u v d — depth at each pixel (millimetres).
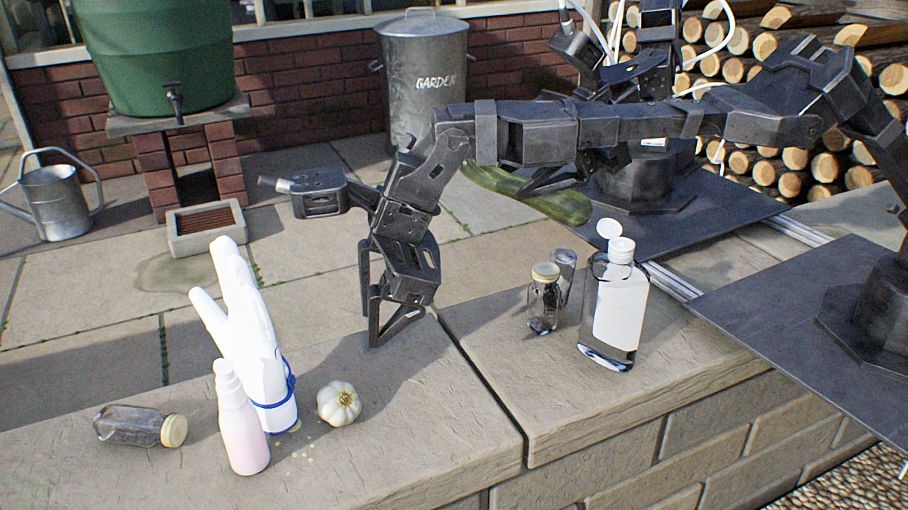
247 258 2027
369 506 564
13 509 548
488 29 3079
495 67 3199
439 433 626
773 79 533
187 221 2144
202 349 1615
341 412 618
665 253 884
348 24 2760
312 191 479
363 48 2855
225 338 619
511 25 3122
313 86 2839
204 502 556
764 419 918
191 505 553
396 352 740
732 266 895
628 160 612
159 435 593
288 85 2794
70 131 2489
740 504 1042
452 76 2555
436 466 589
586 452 729
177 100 1991
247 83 2706
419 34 2407
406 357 731
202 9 1979
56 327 1709
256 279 1913
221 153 2231
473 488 621
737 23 1980
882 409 601
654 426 770
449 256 2015
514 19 3113
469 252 2035
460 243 2089
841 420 1079
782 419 946
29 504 553
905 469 986
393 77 2550
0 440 622
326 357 734
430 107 2584
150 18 1888
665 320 784
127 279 1927
